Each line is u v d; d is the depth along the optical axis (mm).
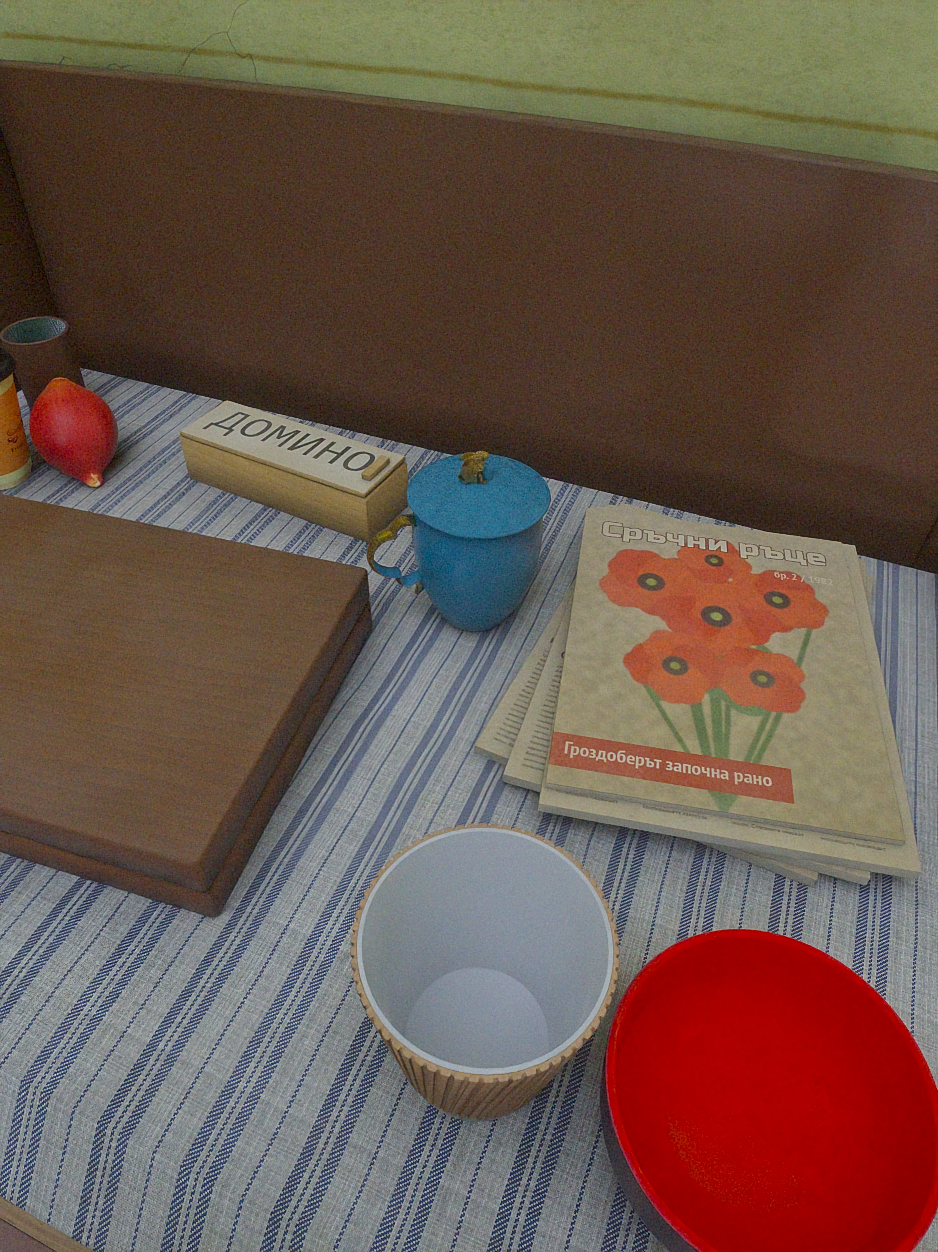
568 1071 383
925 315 583
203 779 430
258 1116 365
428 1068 280
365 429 843
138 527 581
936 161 562
